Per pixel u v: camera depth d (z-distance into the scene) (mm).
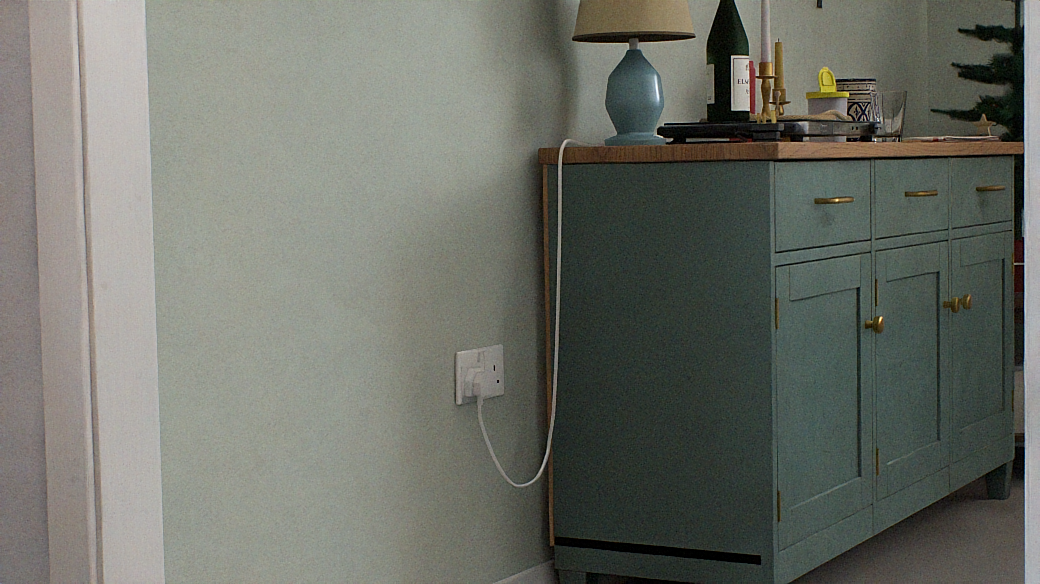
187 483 2427
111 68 2129
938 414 3814
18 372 2175
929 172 3719
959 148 3826
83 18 2088
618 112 3180
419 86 2894
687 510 3103
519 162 3171
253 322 2542
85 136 2098
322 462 2688
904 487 3630
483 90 3063
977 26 4584
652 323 3110
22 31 2134
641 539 3149
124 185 2151
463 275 3018
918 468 3691
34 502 2177
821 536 3225
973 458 4029
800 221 3110
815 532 3210
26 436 2176
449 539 2995
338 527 2725
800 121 3201
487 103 3075
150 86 2351
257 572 2560
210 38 2452
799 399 3140
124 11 2146
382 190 2810
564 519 3220
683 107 3745
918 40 5057
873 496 3458
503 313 3133
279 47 2582
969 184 3963
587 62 3381
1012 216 4266
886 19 4823
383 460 2825
